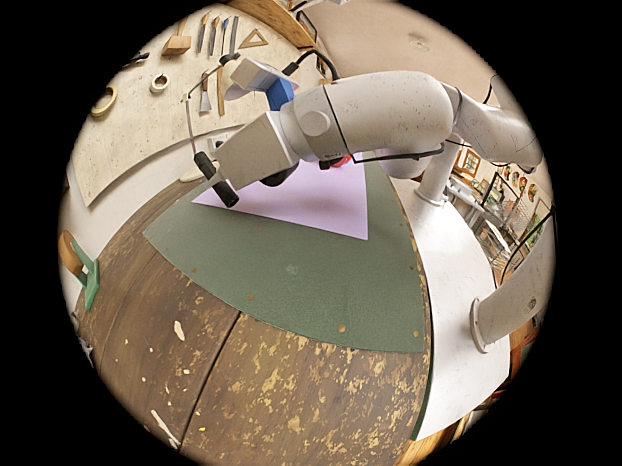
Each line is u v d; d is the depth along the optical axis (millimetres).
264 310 113
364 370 78
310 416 50
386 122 71
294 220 201
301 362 86
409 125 67
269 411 51
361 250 166
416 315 104
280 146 99
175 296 111
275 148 101
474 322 96
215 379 63
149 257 142
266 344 95
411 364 73
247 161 115
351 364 83
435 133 63
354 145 99
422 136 72
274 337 100
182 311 101
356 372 78
